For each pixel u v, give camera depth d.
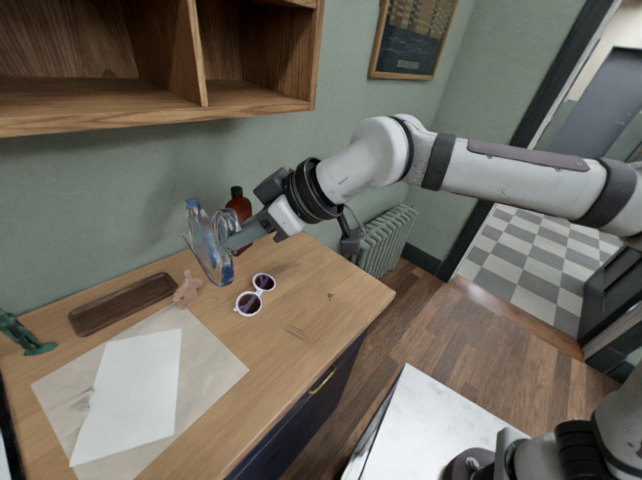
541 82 1.404
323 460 1.170
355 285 0.787
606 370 1.698
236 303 0.650
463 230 1.958
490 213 1.870
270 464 0.778
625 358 1.608
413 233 2.264
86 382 0.492
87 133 0.531
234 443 0.451
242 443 0.452
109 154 0.574
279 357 0.581
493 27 1.443
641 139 4.911
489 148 0.204
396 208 1.893
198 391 0.505
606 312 1.775
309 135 1.000
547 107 1.413
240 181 0.866
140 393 0.489
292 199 0.271
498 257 2.630
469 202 1.871
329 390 0.903
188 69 0.412
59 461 0.404
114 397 0.478
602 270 2.285
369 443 0.981
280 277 0.772
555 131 5.629
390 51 1.102
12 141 0.463
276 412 0.496
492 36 1.460
